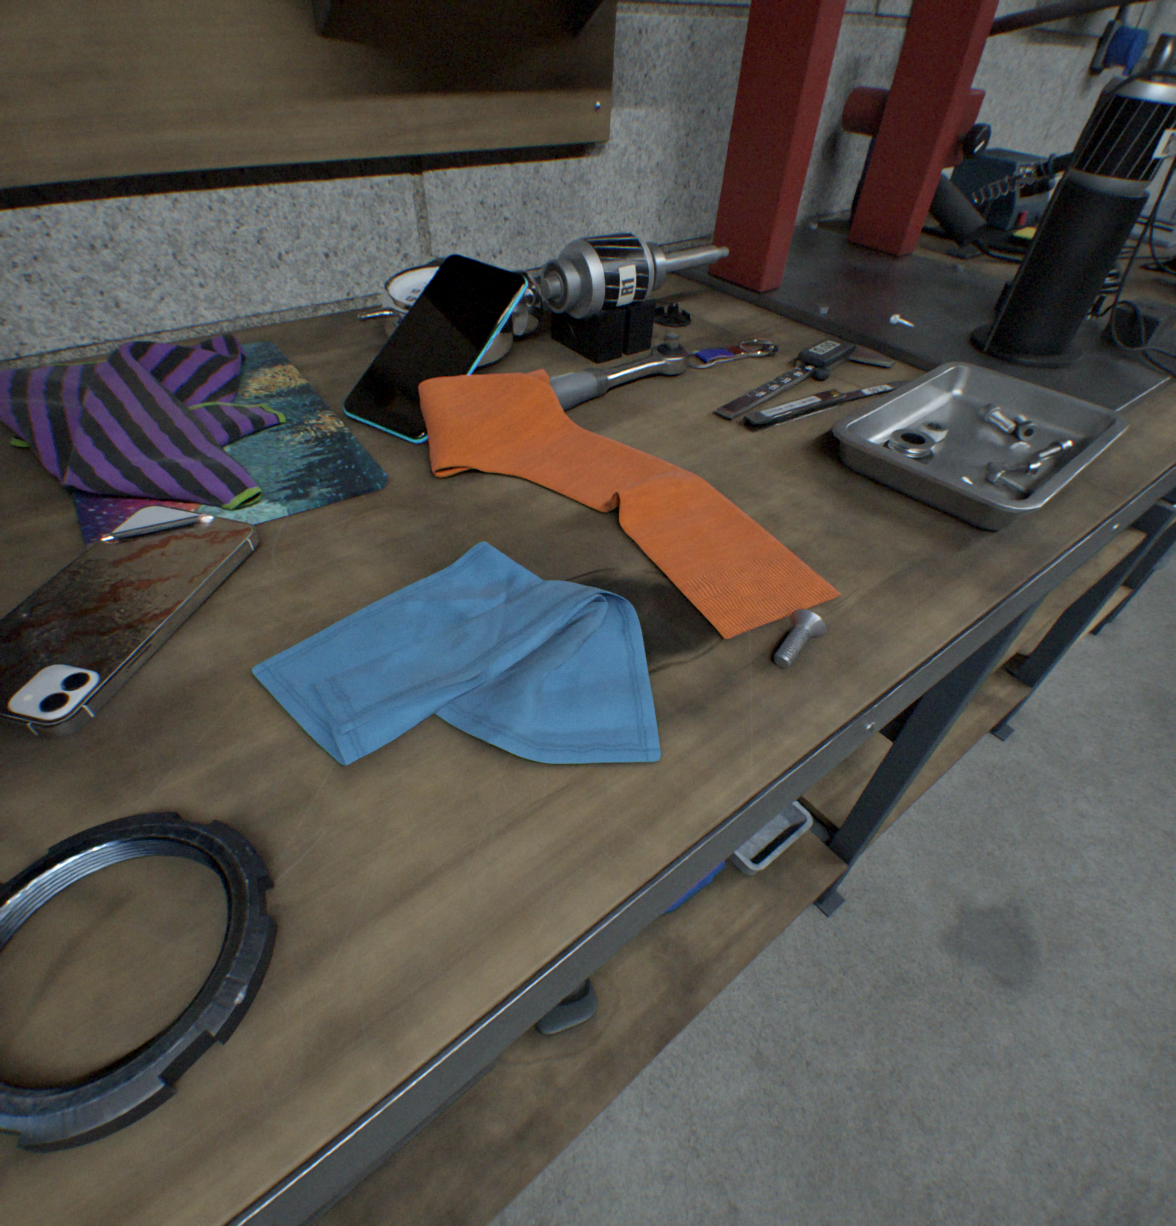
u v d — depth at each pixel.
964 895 1.186
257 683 0.303
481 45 0.581
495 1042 0.226
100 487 0.381
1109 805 1.339
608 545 0.393
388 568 0.367
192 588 0.333
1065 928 1.153
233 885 0.224
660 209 0.818
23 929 0.223
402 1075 0.198
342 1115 0.191
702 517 0.414
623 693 0.305
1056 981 1.089
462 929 0.229
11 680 0.287
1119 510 0.449
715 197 0.862
